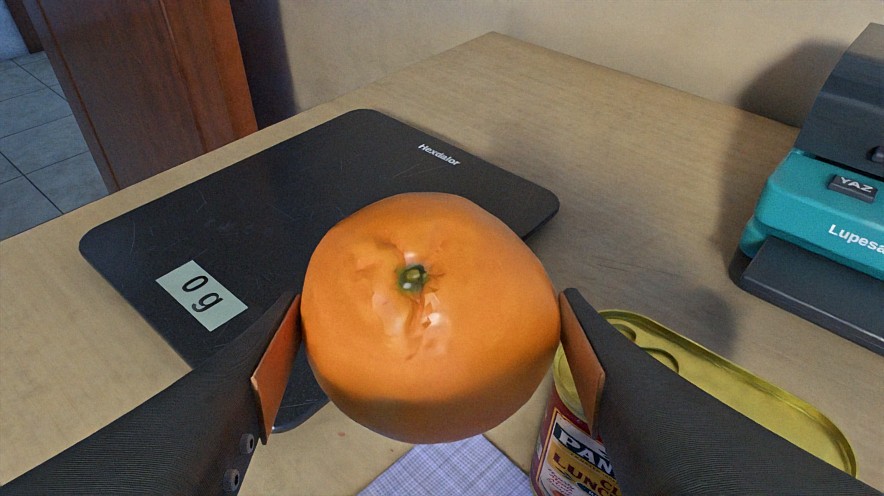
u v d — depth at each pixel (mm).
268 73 1167
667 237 407
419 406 110
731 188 455
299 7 991
